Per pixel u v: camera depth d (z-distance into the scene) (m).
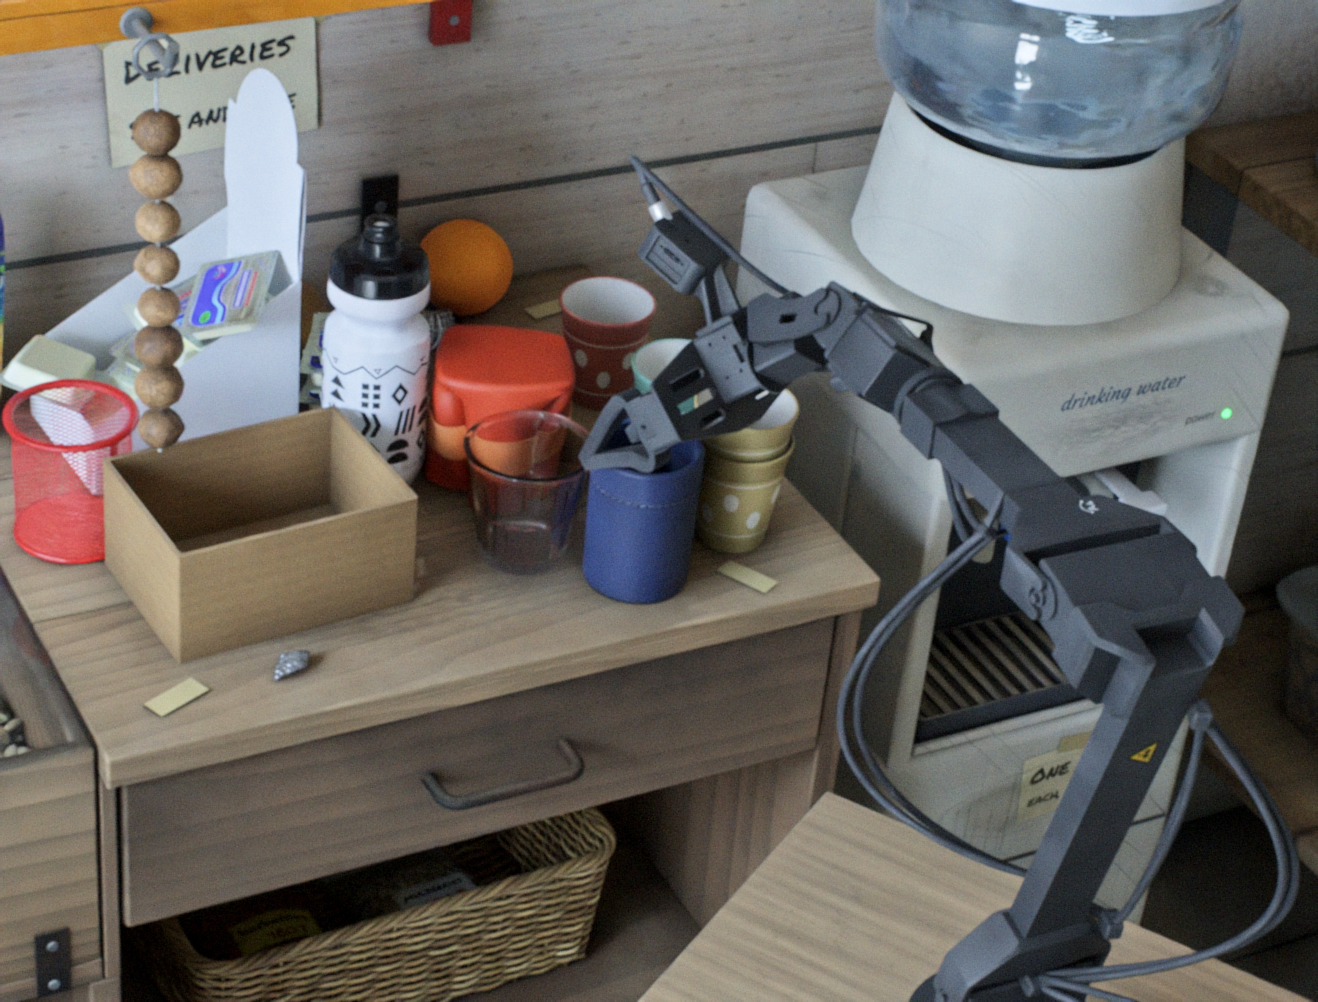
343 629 1.896
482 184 2.249
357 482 1.956
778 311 1.787
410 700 1.854
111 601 1.900
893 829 2.037
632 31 2.235
